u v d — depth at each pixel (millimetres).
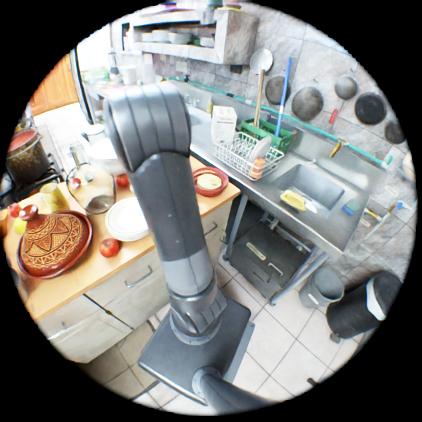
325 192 1144
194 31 1401
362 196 1006
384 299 873
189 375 472
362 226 1159
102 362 1019
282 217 879
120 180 836
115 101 181
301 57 968
